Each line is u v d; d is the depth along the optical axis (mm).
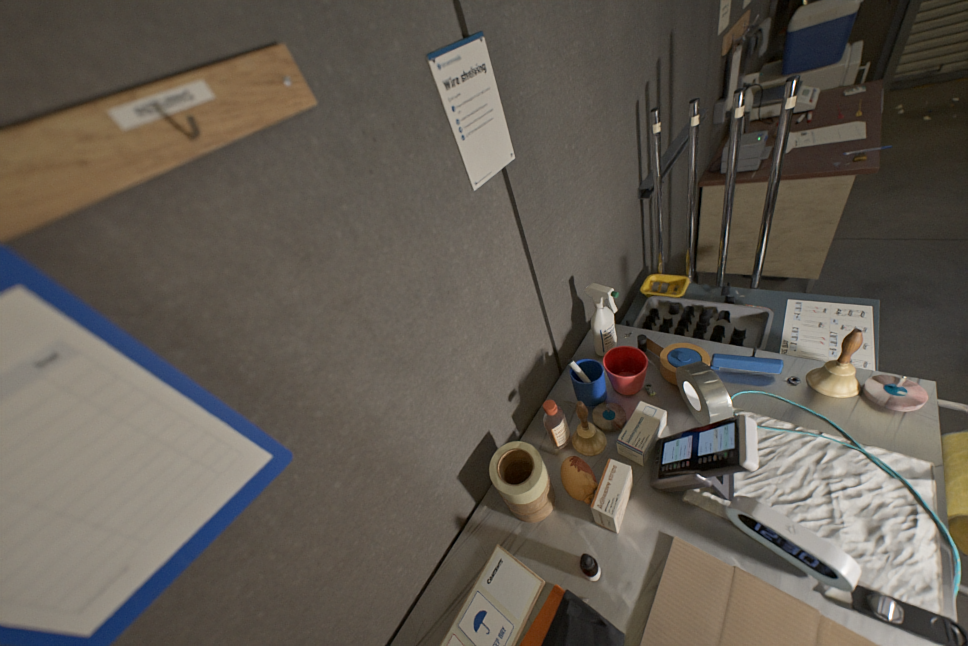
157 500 323
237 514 380
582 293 1017
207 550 389
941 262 1768
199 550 359
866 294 1786
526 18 603
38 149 243
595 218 979
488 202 625
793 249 1799
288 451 409
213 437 347
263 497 425
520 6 586
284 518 452
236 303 362
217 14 306
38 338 250
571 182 836
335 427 481
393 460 578
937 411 620
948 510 559
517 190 682
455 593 680
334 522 513
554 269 860
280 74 340
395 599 656
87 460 282
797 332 975
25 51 237
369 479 547
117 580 312
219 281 347
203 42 303
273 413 413
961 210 1959
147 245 302
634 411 771
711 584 553
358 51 402
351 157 421
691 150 981
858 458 610
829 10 1962
